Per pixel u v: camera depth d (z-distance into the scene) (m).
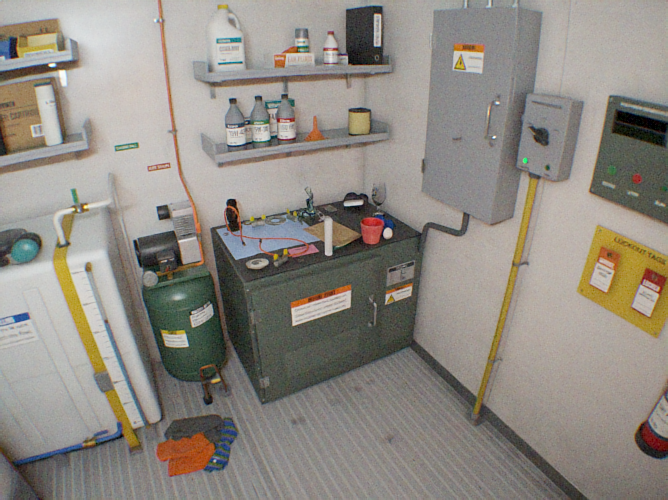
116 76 1.584
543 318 1.456
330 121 2.176
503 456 1.670
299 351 1.857
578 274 1.283
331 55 1.784
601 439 1.277
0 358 1.249
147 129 1.741
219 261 2.025
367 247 1.851
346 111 2.197
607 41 0.996
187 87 1.752
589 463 1.335
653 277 0.991
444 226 1.796
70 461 1.598
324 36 1.958
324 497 1.534
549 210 1.340
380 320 2.075
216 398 2.017
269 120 1.781
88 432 1.553
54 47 1.192
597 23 1.005
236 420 1.893
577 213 1.241
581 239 1.247
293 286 1.681
